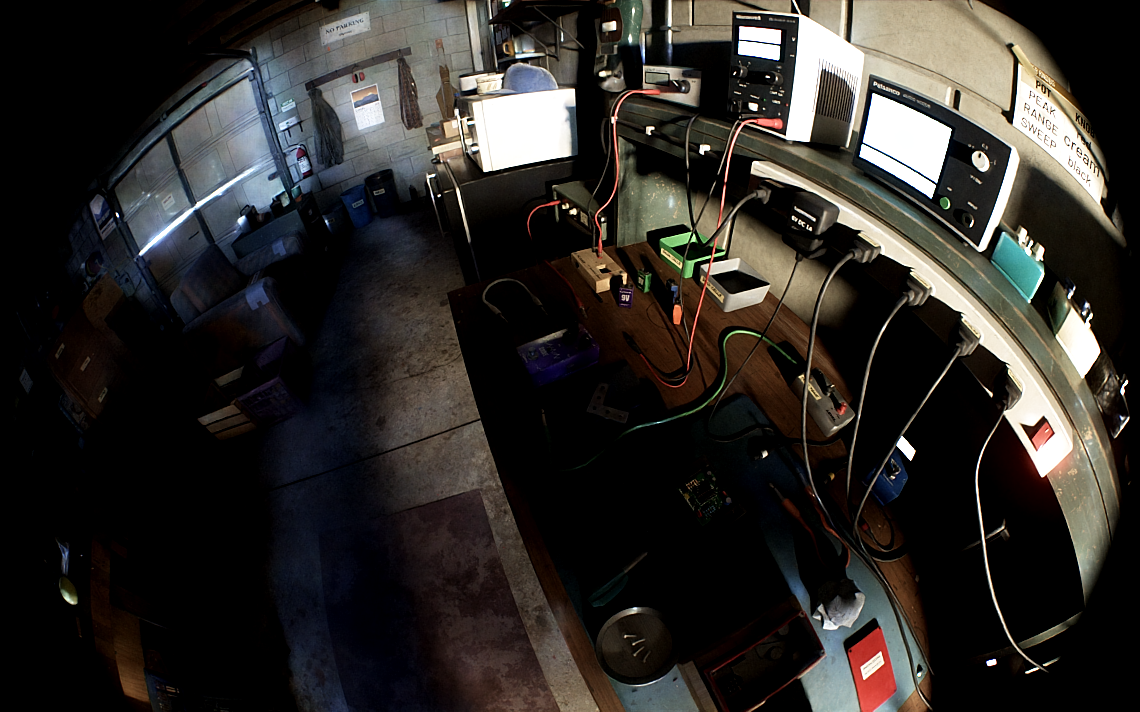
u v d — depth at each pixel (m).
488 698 0.699
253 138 1.959
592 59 0.935
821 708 0.188
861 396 0.232
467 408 1.457
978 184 0.128
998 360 0.128
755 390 0.519
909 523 0.321
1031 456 0.090
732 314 0.645
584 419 0.498
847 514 0.359
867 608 0.261
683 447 0.461
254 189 2.306
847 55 0.236
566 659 0.797
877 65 0.246
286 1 1.048
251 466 1.233
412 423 1.412
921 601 0.234
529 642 0.835
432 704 0.665
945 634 0.176
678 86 0.434
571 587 0.346
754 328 0.616
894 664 0.188
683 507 0.393
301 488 1.180
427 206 3.143
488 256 1.280
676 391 0.529
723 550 0.358
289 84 1.825
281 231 1.738
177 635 0.420
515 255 1.326
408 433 1.377
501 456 0.470
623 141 0.632
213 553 0.879
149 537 0.789
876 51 0.232
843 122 0.321
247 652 0.619
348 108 2.333
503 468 0.457
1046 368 0.083
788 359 0.536
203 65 1.053
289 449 1.313
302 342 1.576
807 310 0.621
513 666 0.779
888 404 0.473
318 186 2.715
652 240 0.850
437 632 0.844
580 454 0.467
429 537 1.074
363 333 1.847
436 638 0.829
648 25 0.633
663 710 0.235
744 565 0.341
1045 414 0.078
